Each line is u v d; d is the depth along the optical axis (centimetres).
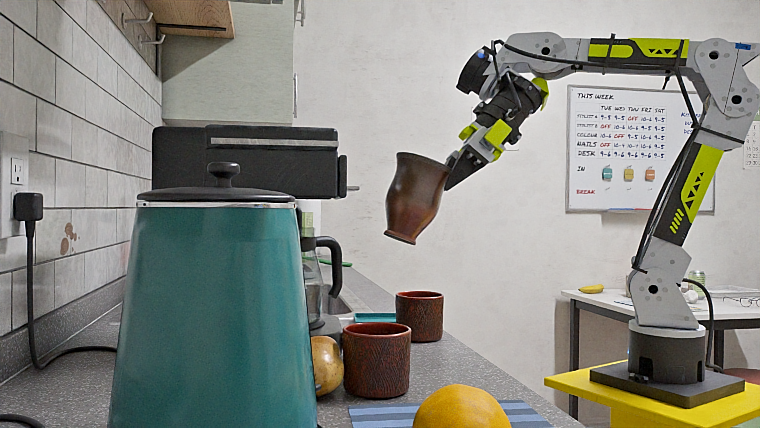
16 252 74.4
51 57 86.0
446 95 274.9
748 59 75.0
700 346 77.1
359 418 58.9
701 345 77.3
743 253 306.6
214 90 182.6
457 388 45.1
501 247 281.0
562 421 59.0
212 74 182.4
